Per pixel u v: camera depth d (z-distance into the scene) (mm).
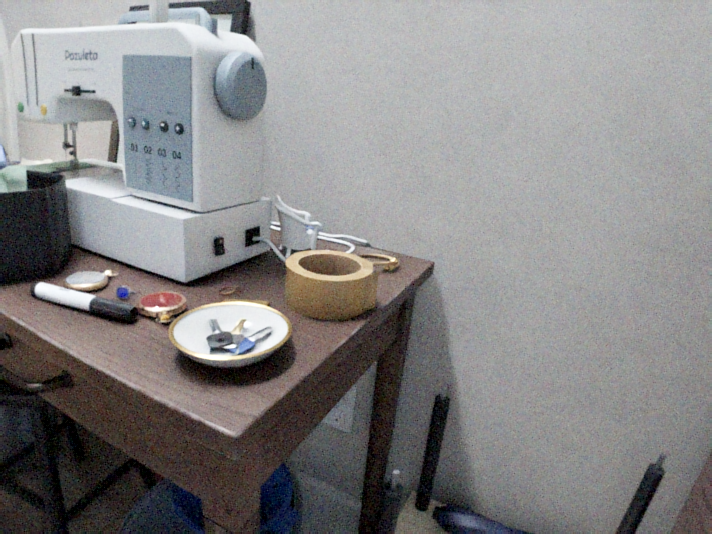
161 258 567
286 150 832
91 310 470
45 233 527
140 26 519
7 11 1087
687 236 593
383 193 771
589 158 624
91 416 475
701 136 555
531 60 623
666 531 706
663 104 566
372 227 797
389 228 783
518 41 624
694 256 595
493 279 728
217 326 447
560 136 633
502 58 639
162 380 384
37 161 1136
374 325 551
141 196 590
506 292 724
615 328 667
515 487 809
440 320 787
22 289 507
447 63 673
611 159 613
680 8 529
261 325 468
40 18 1042
